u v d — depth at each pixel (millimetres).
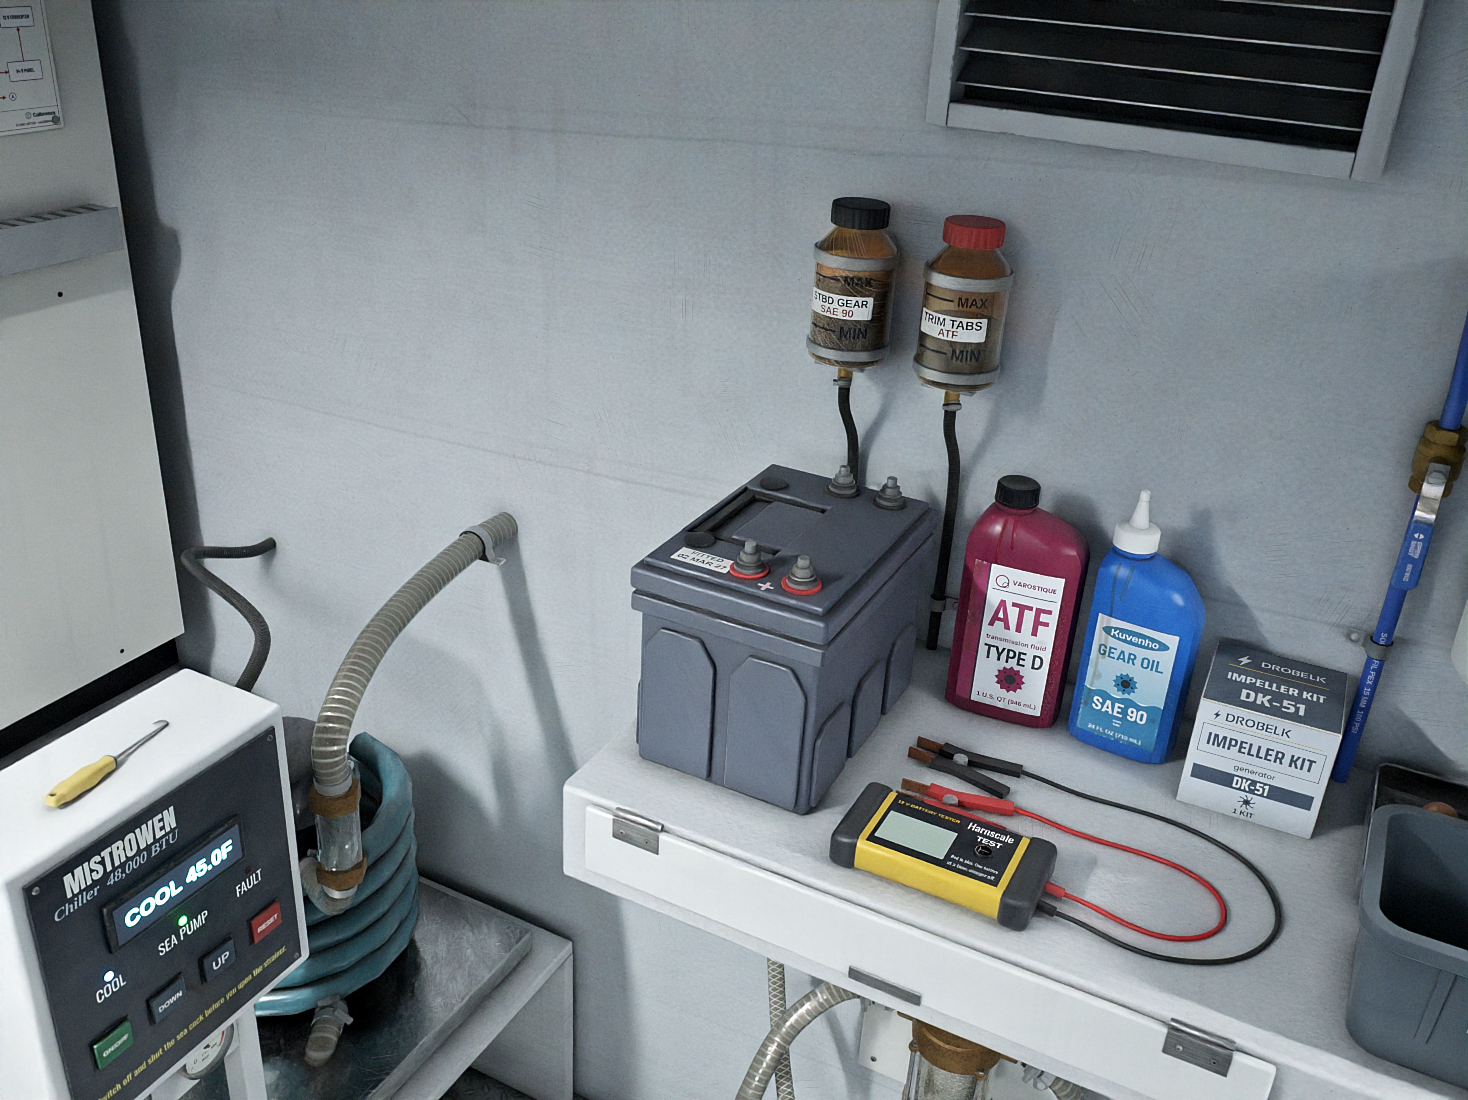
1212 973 963
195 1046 1192
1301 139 1033
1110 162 1115
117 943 1067
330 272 1563
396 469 1634
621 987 1804
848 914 1011
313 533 1747
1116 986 945
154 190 1646
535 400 1493
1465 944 971
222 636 1920
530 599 1610
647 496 1471
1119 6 1055
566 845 1144
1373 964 872
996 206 1173
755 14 1208
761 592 1031
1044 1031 966
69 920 1024
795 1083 1715
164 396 1784
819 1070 1685
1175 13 1037
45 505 1590
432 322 1520
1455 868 957
